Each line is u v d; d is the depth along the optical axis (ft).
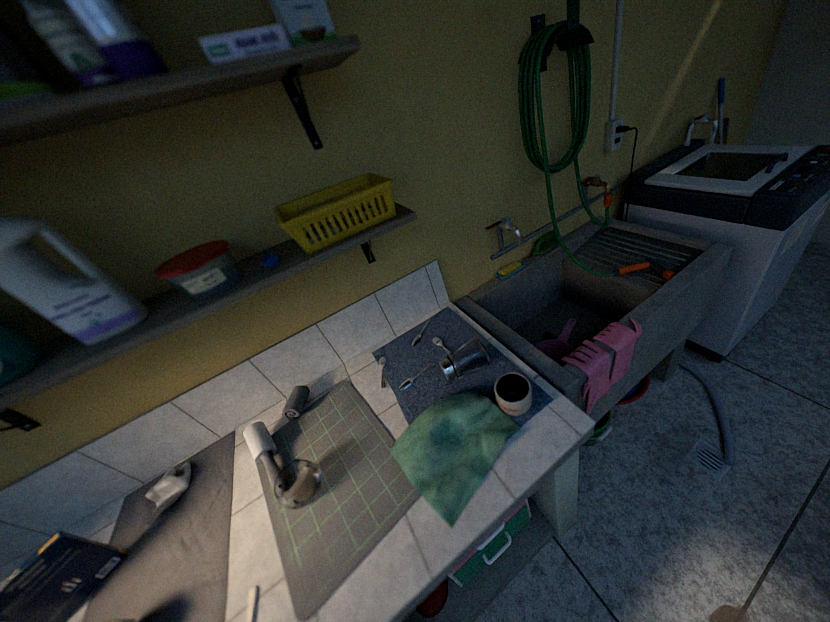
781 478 3.602
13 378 1.645
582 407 2.882
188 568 2.037
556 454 2.076
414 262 3.325
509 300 4.165
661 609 3.018
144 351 2.318
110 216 1.931
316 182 2.488
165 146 1.938
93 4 1.275
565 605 3.189
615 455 4.204
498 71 2.957
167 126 1.907
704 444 4.073
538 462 2.062
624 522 3.613
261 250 2.471
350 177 2.614
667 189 4.178
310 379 3.168
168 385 2.501
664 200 4.273
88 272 1.694
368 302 3.172
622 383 3.256
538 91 2.873
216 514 2.290
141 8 1.674
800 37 5.471
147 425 2.504
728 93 5.553
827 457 3.659
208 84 1.540
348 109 2.402
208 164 2.084
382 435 2.492
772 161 3.689
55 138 1.694
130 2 1.646
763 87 6.140
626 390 3.442
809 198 3.351
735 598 2.966
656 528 3.505
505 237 3.932
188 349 2.474
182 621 1.813
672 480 3.830
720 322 4.454
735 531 3.336
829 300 5.378
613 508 3.743
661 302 3.040
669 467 3.948
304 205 2.435
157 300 2.116
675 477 3.848
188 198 2.099
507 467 2.082
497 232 3.748
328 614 1.687
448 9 2.500
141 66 1.412
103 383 2.260
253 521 2.188
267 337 2.784
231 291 1.941
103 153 1.810
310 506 2.170
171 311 1.908
